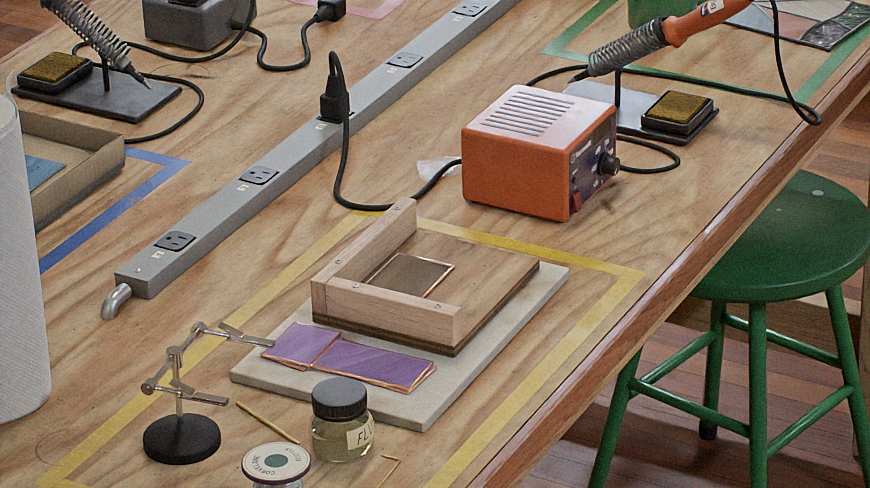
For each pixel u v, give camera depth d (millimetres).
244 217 2553
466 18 2928
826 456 3546
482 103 2783
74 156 2662
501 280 2398
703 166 2640
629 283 2433
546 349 2333
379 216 2563
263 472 2071
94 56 2916
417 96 2803
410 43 2872
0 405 2237
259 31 2932
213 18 2903
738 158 2654
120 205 2598
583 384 2299
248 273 2470
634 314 2384
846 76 2819
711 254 2528
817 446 3568
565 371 2299
